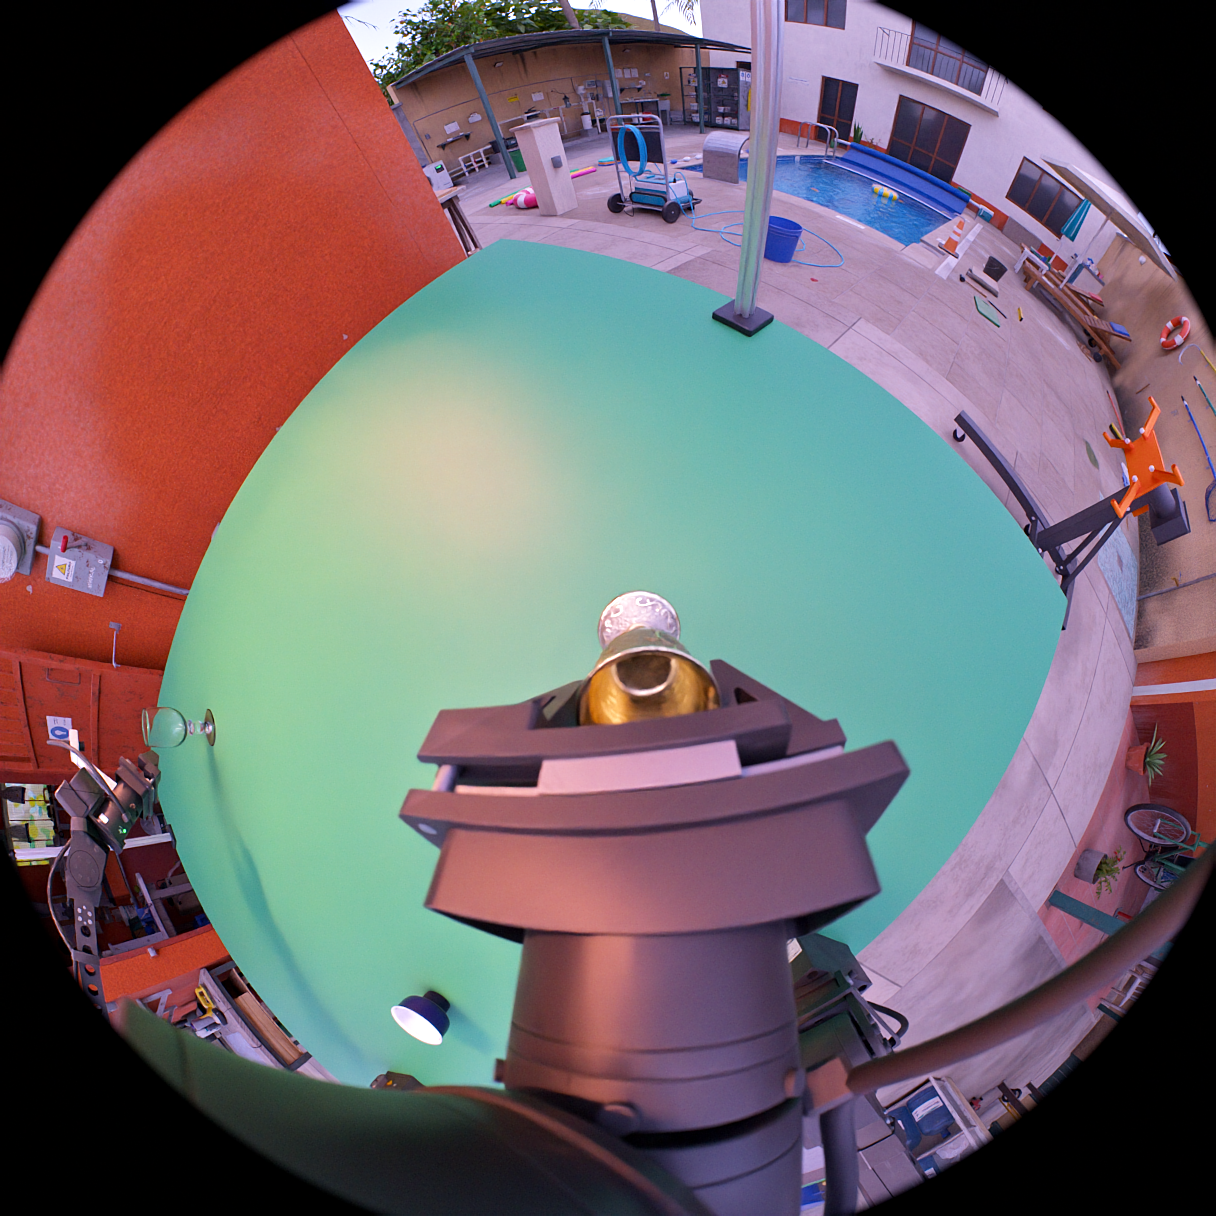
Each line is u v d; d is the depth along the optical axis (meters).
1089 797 0.562
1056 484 0.938
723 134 1.374
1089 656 0.745
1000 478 1.023
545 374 0.365
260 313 0.477
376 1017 0.222
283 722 0.331
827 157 2.475
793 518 0.291
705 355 0.341
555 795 0.060
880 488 0.284
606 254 1.650
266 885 0.288
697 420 0.324
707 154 1.646
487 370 0.383
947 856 0.198
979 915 0.635
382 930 0.259
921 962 0.649
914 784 0.226
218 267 0.255
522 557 0.320
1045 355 1.063
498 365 0.382
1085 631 0.777
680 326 0.356
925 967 0.632
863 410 0.302
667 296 0.373
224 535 0.444
